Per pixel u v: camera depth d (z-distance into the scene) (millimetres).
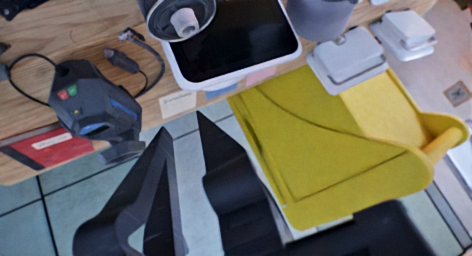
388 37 909
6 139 599
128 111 545
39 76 482
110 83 504
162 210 148
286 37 458
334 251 82
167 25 319
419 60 3502
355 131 1158
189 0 293
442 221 2316
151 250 141
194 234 2115
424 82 3554
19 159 669
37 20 386
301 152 1334
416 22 945
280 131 1406
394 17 911
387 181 1061
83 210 2142
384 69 896
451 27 3005
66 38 435
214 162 121
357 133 1153
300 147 1335
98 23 437
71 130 503
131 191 130
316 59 903
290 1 525
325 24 510
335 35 557
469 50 2927
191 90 399
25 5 352
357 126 1149
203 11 326
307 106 1301
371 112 1316
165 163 159
